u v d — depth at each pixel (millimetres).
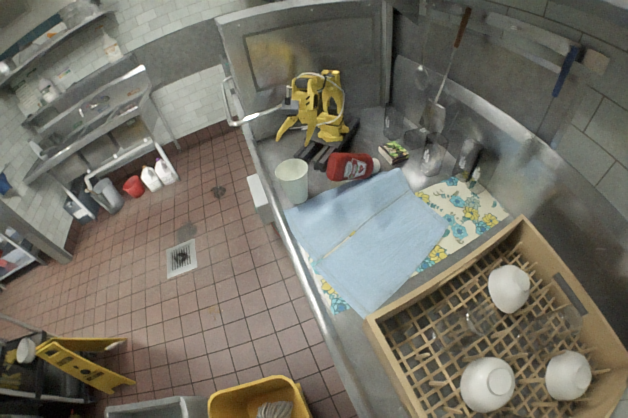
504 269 424
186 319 1378
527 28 330
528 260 485
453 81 650
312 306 493
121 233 1923
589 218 341
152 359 1205
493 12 385
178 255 1694
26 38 978
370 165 712
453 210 637
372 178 741
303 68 798
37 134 1570
